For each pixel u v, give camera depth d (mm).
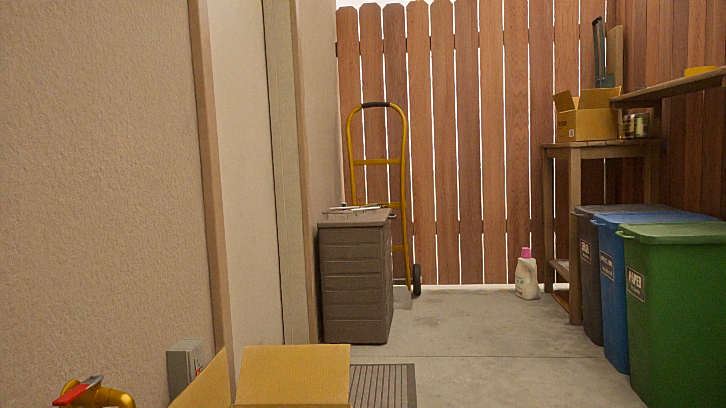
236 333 1777
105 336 891
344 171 3315
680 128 2303
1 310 682
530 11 3077
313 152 2534
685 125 2259
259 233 2046
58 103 797
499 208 3223
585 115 2504
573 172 2492
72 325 812
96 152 883
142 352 1001
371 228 2352
